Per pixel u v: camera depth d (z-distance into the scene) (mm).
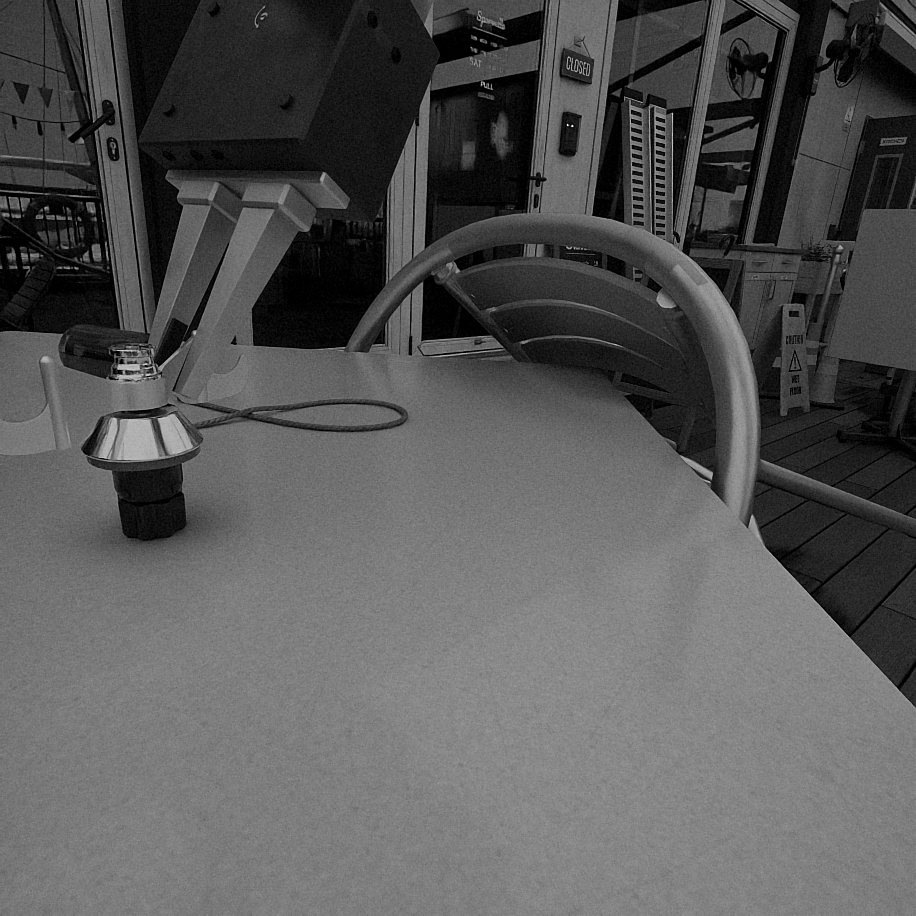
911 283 2797
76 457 357
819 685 203
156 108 288
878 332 2938
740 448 390
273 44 259
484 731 176
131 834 140
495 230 607
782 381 3507
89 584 235
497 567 264
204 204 283
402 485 345
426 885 133
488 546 282
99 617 216
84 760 159
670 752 172
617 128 5422
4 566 243
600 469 387
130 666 193
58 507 295
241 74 264
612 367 700
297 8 258
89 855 135
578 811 153
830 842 148
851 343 3038
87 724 170
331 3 248
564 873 137
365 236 7983
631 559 278
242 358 305
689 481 376
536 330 712
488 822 148
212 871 133
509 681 196
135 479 256
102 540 267
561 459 401
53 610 218
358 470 362
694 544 296
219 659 198
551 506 329
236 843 140
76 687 183
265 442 400
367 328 749
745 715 188
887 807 159
